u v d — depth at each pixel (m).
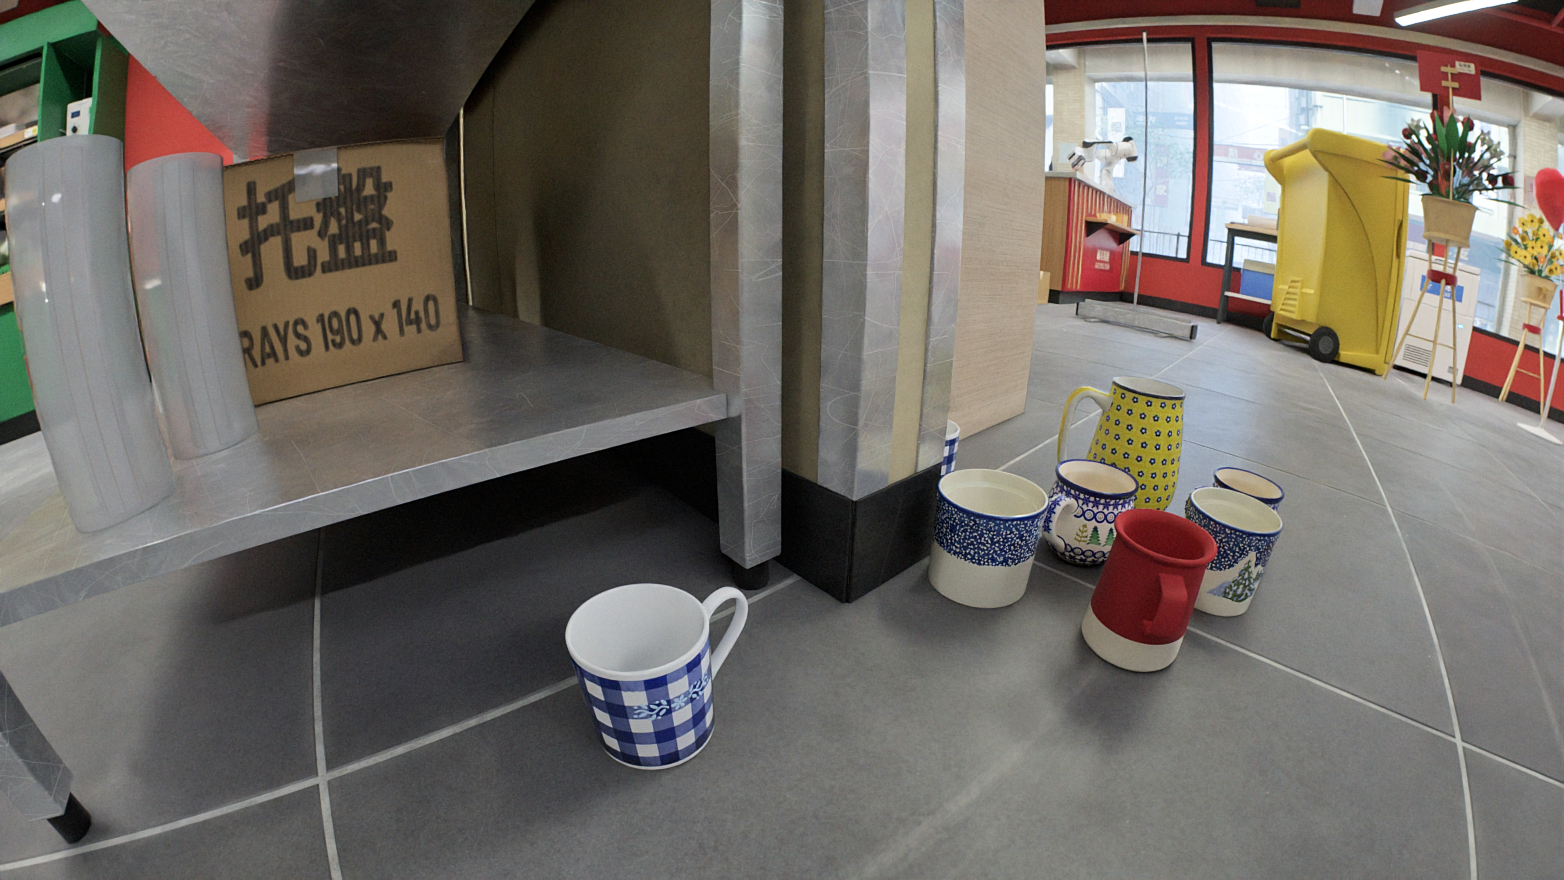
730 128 0.339
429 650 0.375
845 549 0.443
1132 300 4.387
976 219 0.718
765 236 0.373
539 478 0.699
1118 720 0.314
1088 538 0.470
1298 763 0.239
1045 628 0.418
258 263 0.382
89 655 0.246
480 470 0.305
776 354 0.412
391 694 0.324
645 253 0.587
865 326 0.375
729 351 0.401
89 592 0.141
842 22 0.310
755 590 0.480
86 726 0.183
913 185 0.373
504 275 1.101
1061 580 0.482
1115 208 3.730
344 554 0.492
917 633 0.422
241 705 0.273
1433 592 0.360
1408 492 0.613
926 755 0.307
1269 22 2.531
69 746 0.158
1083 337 1.997
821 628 0.431
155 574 0.173
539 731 0.316
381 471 0.270
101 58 0.811
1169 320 2.253
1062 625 0.419
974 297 0.764
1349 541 0.493
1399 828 0.159
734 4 0.303
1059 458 0.594
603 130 0.607
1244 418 1.011
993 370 0.862
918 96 0.350
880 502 0.446
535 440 0.325
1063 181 3.108
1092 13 3.697
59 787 0.107
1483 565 0.375
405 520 0.573
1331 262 1.941
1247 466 0.742
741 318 0.382
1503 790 0.129
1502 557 0.377
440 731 0.302
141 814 0.154
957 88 0.372
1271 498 0.431
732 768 0.301
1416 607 0.347
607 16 0.544
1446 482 0.642
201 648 0.312
